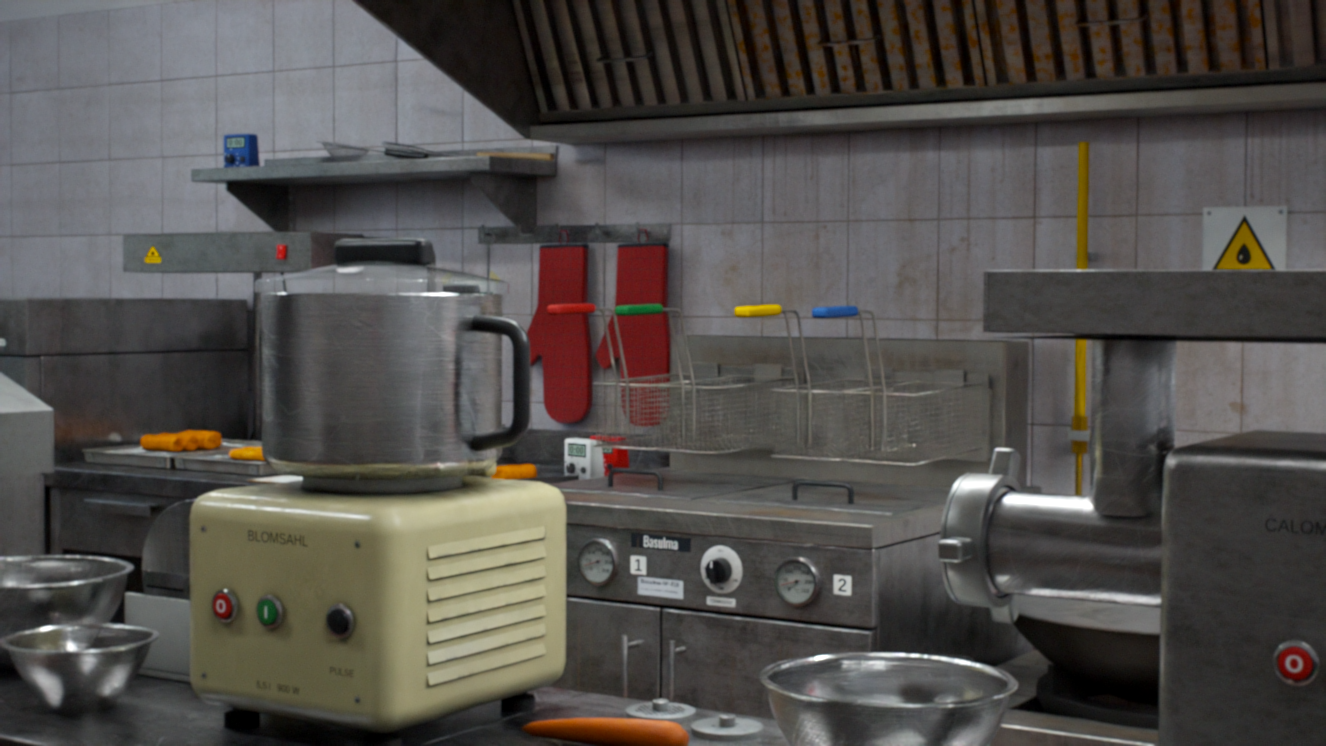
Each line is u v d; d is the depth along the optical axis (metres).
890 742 1.415
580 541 3.239
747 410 3.734
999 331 1.312
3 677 1.926
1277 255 3.324
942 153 3.668
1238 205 3.361
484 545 1.674
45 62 5.075
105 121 4.955
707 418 3.429
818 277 3.824
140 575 4.392
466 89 3.823
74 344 4.208
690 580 3.120
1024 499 1.420
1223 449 1.261
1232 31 3.202
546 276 4.143
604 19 3.838
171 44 4.812
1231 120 3.363
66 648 1.842
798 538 3.001
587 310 3.392
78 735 1.675
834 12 3.567
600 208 4.109
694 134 3.867
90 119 4.986
